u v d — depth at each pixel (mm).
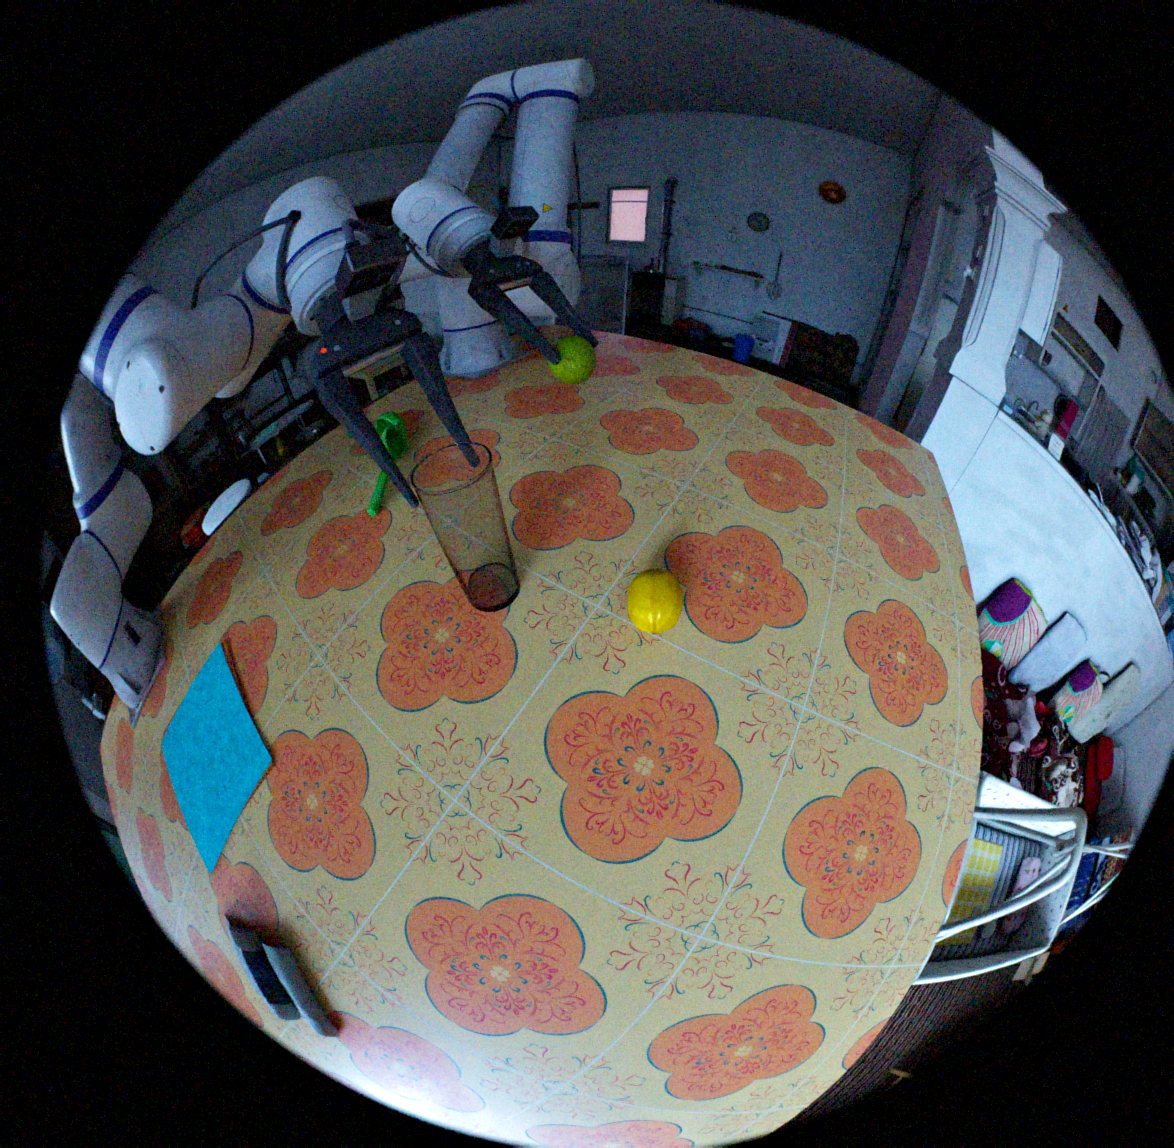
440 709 292
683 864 223
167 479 1544
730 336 3804
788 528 459
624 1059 89
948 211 617
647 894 206
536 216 265
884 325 2616
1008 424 692
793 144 1472
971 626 368
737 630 360
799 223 2288
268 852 157
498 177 3002
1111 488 877
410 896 180
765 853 225
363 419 212
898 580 414
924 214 946
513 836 231
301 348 2579
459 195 260
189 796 139
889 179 1233
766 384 791
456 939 163
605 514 455
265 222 88
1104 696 560
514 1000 130
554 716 298
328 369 187
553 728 292
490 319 672
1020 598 913
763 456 566
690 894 206
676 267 3428
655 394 687
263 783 203
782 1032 94
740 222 2612
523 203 444
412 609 354
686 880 214
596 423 597
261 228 76
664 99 1305
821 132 1155
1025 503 792
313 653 307
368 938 139
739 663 337
